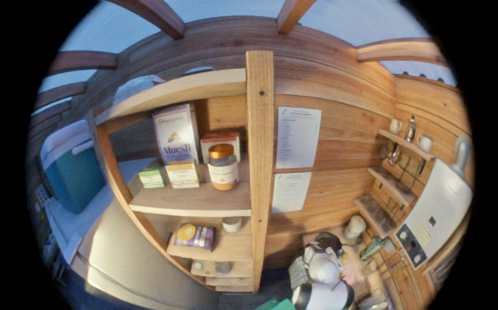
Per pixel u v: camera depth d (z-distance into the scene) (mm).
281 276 1331
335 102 483
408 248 240
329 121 532
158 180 347
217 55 378
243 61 399
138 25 154
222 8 220
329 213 872
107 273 133
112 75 304
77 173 171
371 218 598
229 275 579
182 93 191
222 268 589
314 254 463
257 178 239
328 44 333
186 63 380
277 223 872
